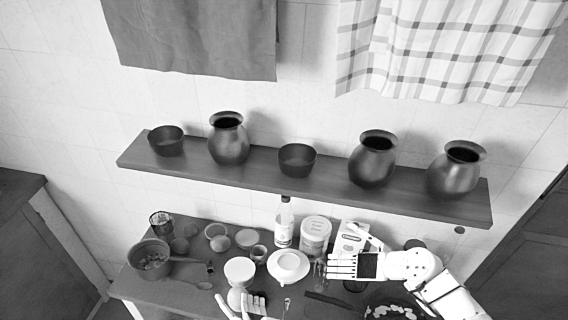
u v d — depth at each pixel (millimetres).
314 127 918
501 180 892
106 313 2057
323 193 876
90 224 1635
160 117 1030
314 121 904
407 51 633
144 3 691
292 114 906
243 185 917
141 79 946
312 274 1179
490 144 827
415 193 866
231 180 916
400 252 803
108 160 1244
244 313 899
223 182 928
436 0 559
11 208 1308
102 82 988
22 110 1164
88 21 858
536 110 743
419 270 773
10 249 1375
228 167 949
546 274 1371
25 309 1515
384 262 859
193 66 771
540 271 1367
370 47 669
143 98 993
